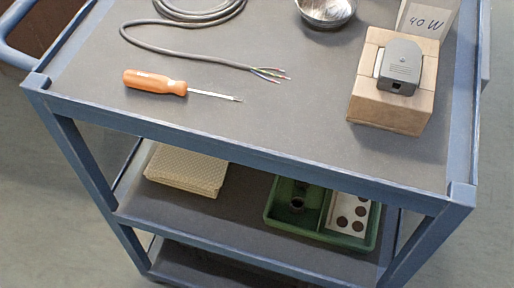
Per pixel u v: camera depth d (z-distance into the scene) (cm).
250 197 87.9
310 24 64.2
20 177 147.2
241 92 57.3
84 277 128.7
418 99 50.4
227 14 65.2
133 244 99.0
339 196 87.7
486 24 137.7
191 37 63.0
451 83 58.4
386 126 53.5
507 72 175.4
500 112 164.1
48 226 137.6
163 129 53.7
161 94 57.0
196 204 86.9
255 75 59.0
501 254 133.6
